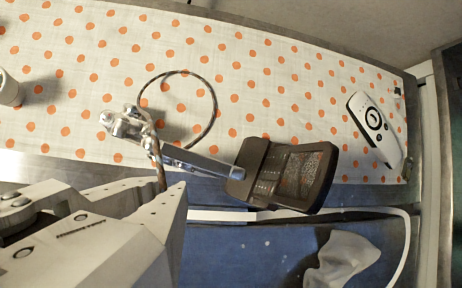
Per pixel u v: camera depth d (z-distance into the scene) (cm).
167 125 32.2
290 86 38.6
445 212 44.9
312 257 36.2
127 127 25.5
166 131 32.1
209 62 35.1
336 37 55.0
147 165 30.8
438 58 50.1
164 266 6.6
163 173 12.6
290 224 36.4
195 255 31.1
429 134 57.1
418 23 43.8
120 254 5.6
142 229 6.6
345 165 39.9
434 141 52.2
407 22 44.3
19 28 27.3
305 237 36.2
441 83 49.2
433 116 53.1
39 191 7.8
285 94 38.1
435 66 50.9
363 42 55.2
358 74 43.7
